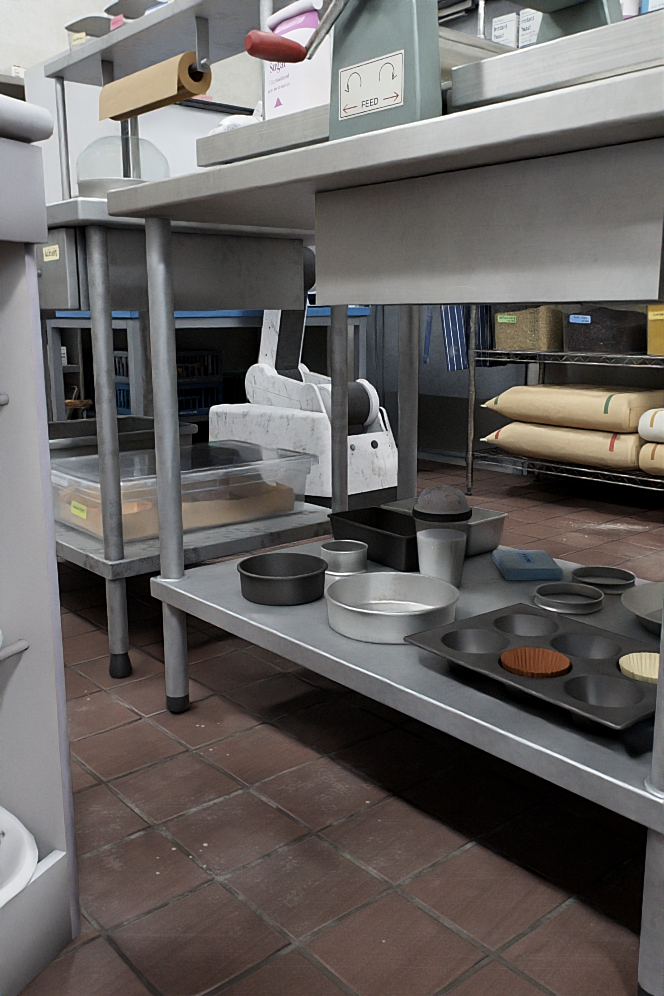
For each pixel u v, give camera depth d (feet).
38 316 2.990
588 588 4.786
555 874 3.792
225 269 6.058
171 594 5.034
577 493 11.636
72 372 13.850
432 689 3.642
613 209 2.840
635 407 9.891
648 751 3.124
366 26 3.731
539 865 3.854
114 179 5.662
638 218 2.780
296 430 9.775
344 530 5.644
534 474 12.759
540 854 3.931
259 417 10.028
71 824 3.352
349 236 3.775
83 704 5.455
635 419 9.910
